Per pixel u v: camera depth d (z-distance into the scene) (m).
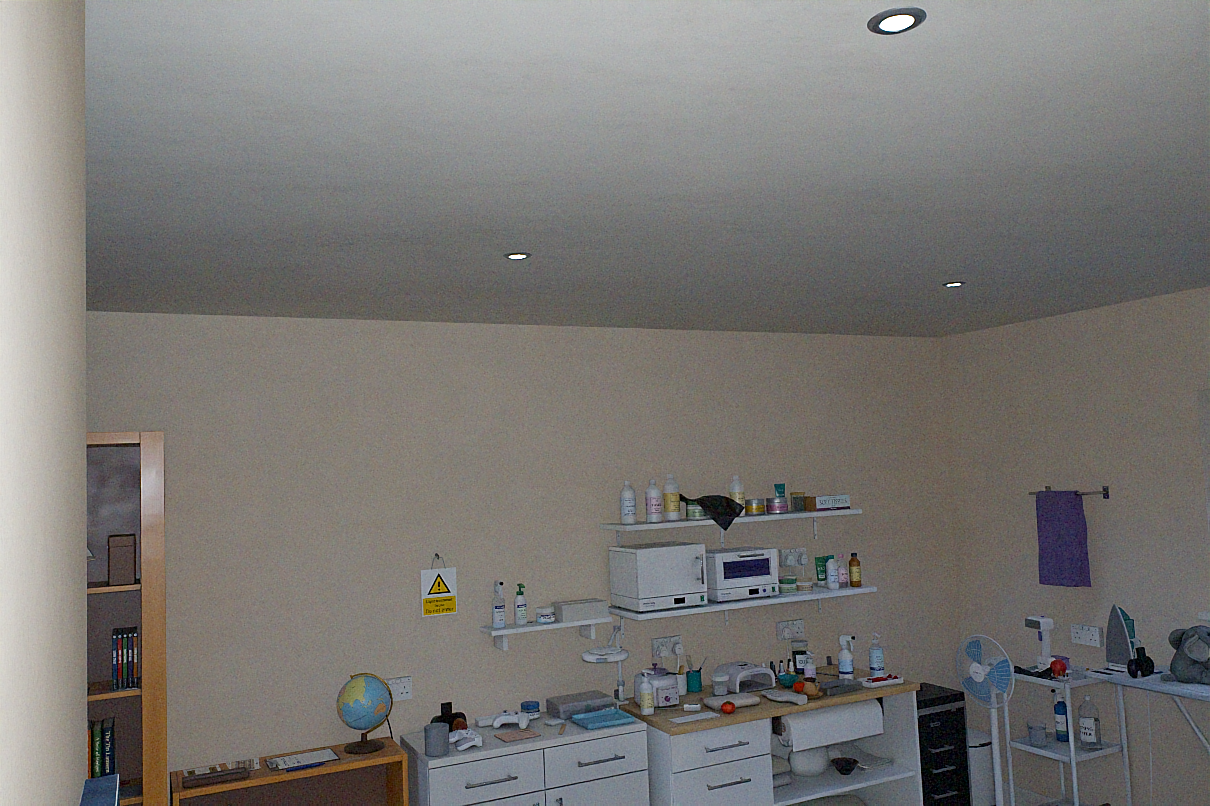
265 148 1.876
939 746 4.588
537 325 4.245
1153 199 2.551
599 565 4.278
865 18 1.434
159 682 3.205
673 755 3.734
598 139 1.907
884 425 5.078
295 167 1.996
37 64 0.609
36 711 0.574
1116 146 2.092
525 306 3.759
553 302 3.698
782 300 3.877
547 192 2.250
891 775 4.255
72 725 0.893
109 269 2.835
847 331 4.888
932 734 4.576
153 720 3.187
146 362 3.539
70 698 0.869
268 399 3.717
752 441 4.698
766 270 3.264
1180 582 4.092
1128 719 4.311
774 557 4.347
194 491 3.573
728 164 2.100
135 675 3.219
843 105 1.781
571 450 4.266
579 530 4.249
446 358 4.047
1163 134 2.025
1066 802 4.551
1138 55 1.612
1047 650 4.468
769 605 4.659
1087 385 4.486
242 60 1.485
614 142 1.928
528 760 3.598
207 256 2.728
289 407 3.749
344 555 3.793
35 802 0.565
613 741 3.758
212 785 3.258
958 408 5.189
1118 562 4.350
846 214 2.569
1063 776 4.569
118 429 3.479
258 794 3.555
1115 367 4.357
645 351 4.476
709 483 4.568
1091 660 4.476
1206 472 4.010
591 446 4.311
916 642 5.048
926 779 4.536
